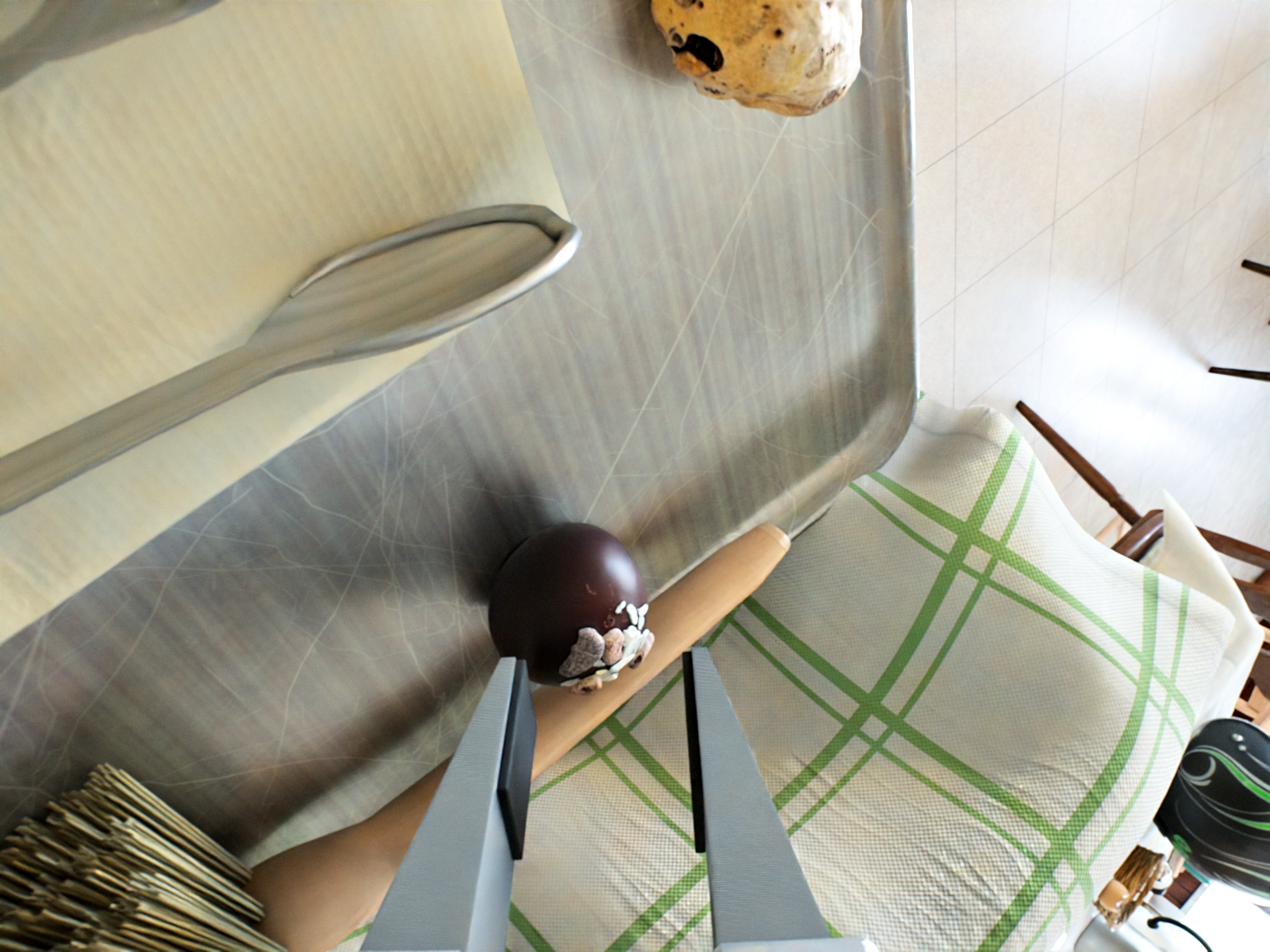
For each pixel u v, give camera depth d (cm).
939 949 21.0
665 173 19.1
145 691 17.2
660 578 25.4
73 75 11.7
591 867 24.1
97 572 15.1
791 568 27.7
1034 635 24.3
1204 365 298.5
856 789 24.5
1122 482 299.3
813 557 27.2
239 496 16.6
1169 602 25.9
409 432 18.2
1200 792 149.4
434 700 22.1
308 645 19.1
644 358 21.2
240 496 16.6
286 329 14.3
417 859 14.5
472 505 20.0
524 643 19.4
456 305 14.6
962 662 25.3
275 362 13.8
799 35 15.3
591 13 16.5
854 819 23.9
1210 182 238.6
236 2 12.4
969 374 205.8
